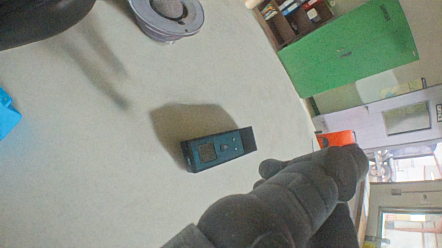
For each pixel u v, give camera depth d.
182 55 0.202
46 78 0.107
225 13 0.281
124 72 0.154
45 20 0.088
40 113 0.101
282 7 2.142
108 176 0.127
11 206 0.073
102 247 0.107
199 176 0.181
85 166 0.117
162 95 0.175
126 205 0.129
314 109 2.943
